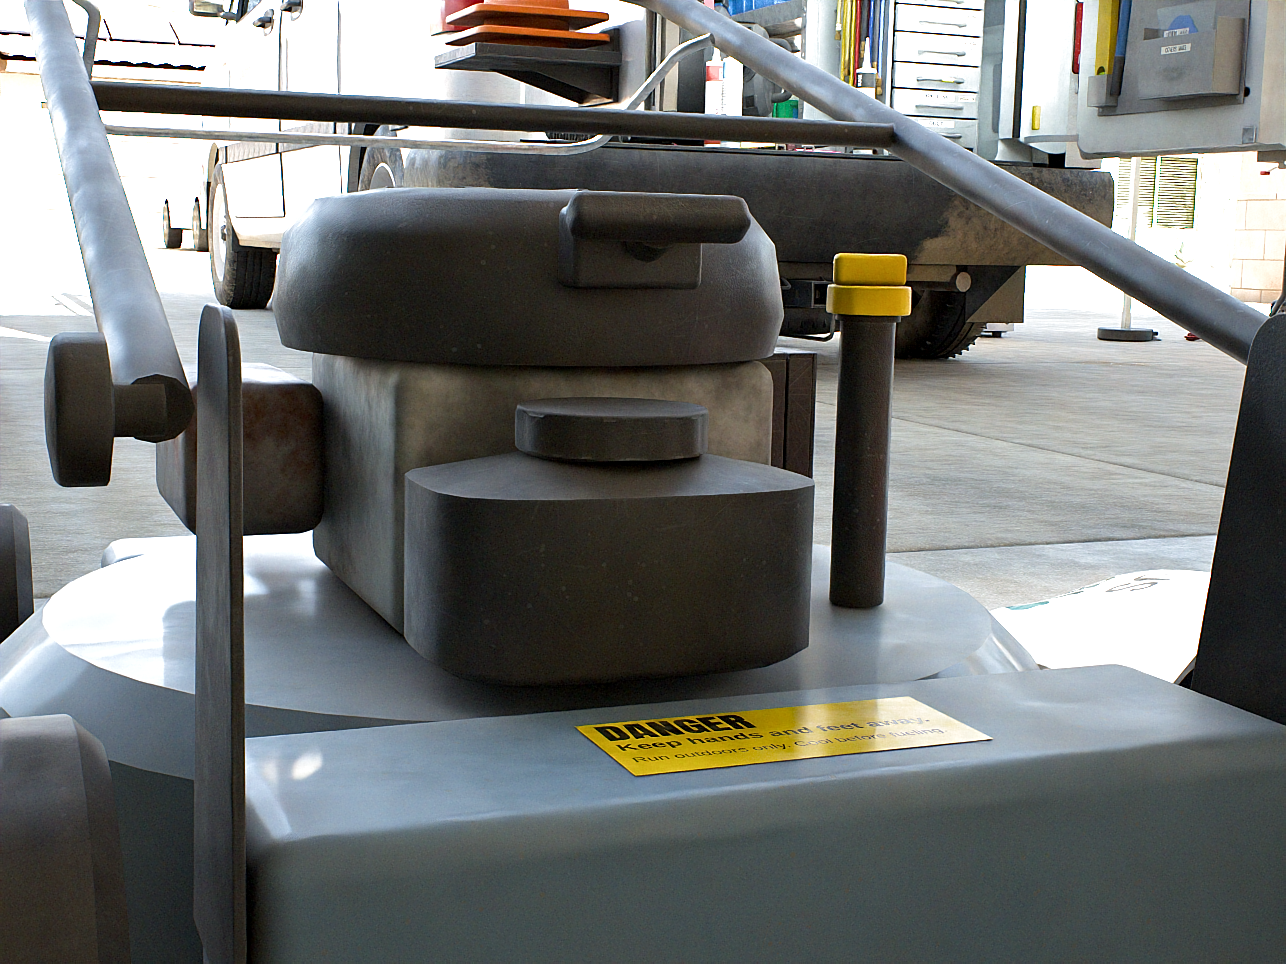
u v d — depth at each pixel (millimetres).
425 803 536
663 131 899
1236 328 701
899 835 574
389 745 595
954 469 2696
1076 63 4457
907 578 963
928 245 4299
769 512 692
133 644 768
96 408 466
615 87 3325
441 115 852
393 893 509
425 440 762
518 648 660
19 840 470
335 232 783
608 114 885
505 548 655
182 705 689
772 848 556
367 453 809
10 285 9364
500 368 775
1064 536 2098
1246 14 3761
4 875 461
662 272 740
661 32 3199
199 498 532
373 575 805
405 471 763
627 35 3285
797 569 707
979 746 611
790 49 4448
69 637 780
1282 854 640
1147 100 4078
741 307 801
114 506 2147
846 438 865
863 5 4530
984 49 4796
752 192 4089
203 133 1213
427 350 760
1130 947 619
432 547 673
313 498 880
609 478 678
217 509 496
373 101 839
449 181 3886
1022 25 4459
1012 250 4398
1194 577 1318
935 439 3101
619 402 732
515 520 653
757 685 724
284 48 5710
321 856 503
